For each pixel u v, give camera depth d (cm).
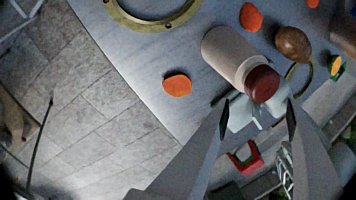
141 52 22.6
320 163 5.9
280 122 181.1
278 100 25.1
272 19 24.5
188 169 8.1
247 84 16.6
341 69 144.7
